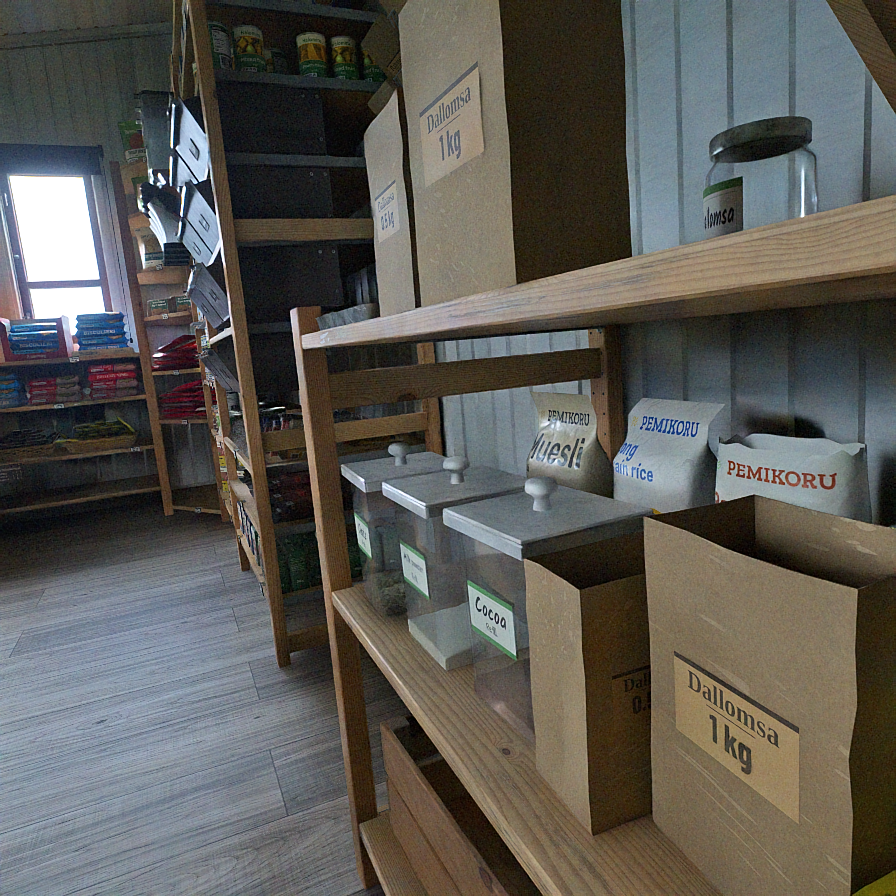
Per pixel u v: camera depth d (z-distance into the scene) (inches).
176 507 134.04
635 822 16.29
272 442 61.76
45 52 132.80
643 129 36.11
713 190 21.52
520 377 37.55
